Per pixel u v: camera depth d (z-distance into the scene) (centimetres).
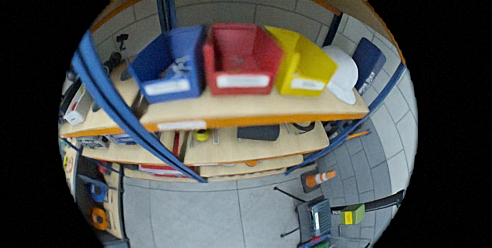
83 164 61.5
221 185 125.7
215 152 58.9
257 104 28.5
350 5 12.5
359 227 46.0
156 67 28.5
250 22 45.9
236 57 38.6
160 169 88.8
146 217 91.3
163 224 91.9
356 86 58.4
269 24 46.8
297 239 90.9
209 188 122.7
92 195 50.0
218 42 36.0
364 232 36.1
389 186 31.6
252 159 59.3
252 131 55.0
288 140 64.9
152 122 25.1
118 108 18.1
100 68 9.4
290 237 93.4
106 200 72.7
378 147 52.0
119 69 38.4
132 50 42.9
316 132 69.0
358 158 74.1
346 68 28.4
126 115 20.6
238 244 90.1
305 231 53.0
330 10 30.8
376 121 54.6
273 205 116.0
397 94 29.0
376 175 49.4
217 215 107.5
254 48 37.6
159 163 53.6
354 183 73.8
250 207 114.5
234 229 100.1
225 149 60.1
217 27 30.7
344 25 37.4
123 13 21.1
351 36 42.4
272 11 40.1
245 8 39.0
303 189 125.2
